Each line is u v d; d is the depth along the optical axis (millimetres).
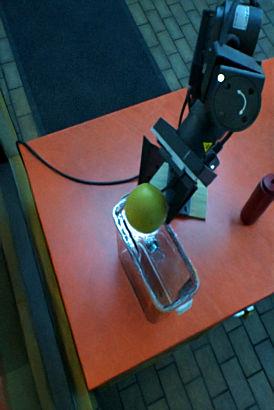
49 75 2357
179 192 510
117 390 1676
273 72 1269
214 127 492
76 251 964
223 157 1116
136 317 909
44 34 2492
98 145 1098
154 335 895
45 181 1037
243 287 960
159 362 1737
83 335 883
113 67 2425
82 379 1117
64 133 1105
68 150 1083
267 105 1209
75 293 920
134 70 2429
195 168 488
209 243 1001
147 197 532
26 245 1223
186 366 1740
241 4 463
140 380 1700
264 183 884
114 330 893
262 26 2700
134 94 2350
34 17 2547
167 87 2399
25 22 2522
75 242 973
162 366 1731
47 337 1115
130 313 912
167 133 512
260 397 1712
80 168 1062
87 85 2349
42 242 1278
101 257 962
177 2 2732
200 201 1039
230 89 414
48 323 1131
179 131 512
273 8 2787
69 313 900
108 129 1123
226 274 970
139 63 2457
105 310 910
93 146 1095
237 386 1723
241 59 430
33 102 2269
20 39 2458
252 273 977
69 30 2525
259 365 1767
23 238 1232
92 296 921
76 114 2254
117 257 966
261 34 2667
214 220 1030
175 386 1702
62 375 1077
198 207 1031
